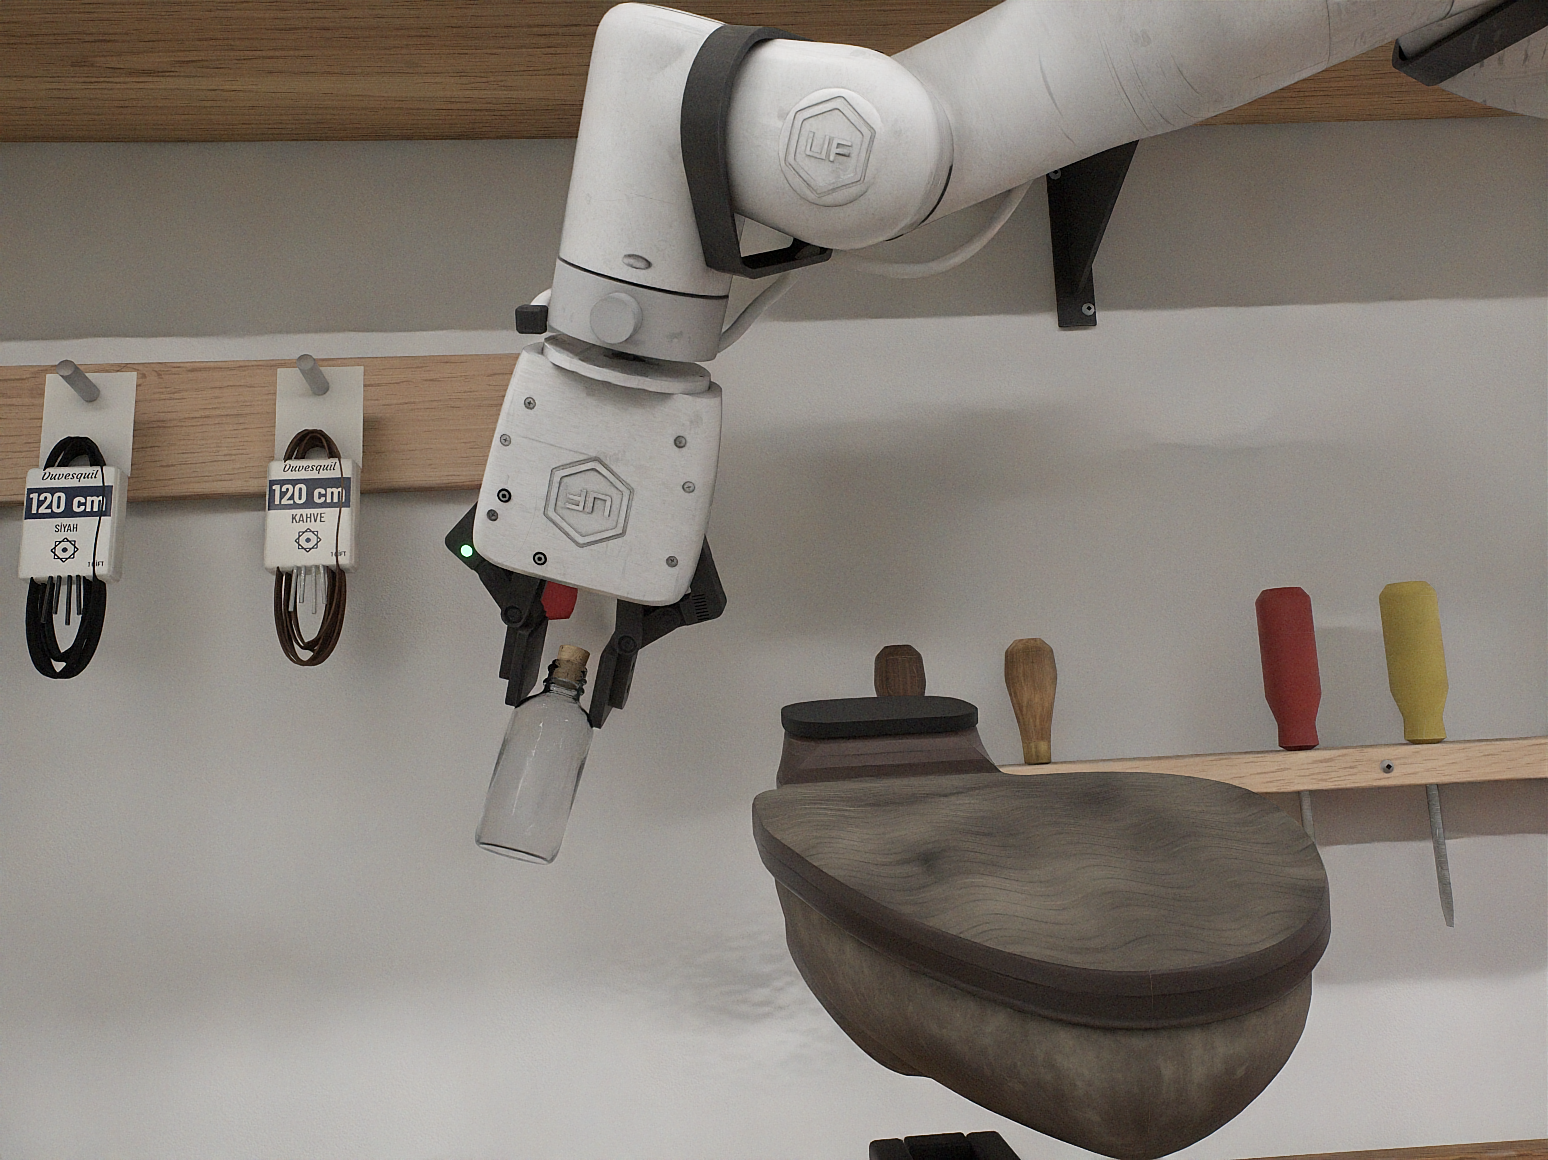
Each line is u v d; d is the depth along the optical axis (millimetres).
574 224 528
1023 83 558
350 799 742
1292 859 240
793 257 557
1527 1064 771
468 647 759
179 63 698
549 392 551
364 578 760
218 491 742
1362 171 842
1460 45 499
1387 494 814
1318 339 825
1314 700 730
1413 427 821
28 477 674
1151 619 792
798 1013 744
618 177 511
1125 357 813
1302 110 822
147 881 728
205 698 744
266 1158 713
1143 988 195
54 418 697
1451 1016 772
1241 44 457
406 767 747
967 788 302
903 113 469
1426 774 720
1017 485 797
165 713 741
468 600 762
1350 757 719
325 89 731
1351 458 815
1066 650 785
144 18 657
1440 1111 764
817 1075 740
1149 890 228
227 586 753
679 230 517
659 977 741
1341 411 819
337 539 675
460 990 732
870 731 427
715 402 556
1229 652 792
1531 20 468
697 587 593
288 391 710
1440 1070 767
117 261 775
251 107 746
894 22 693
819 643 774
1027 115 563
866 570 783
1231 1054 203
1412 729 740
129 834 731
